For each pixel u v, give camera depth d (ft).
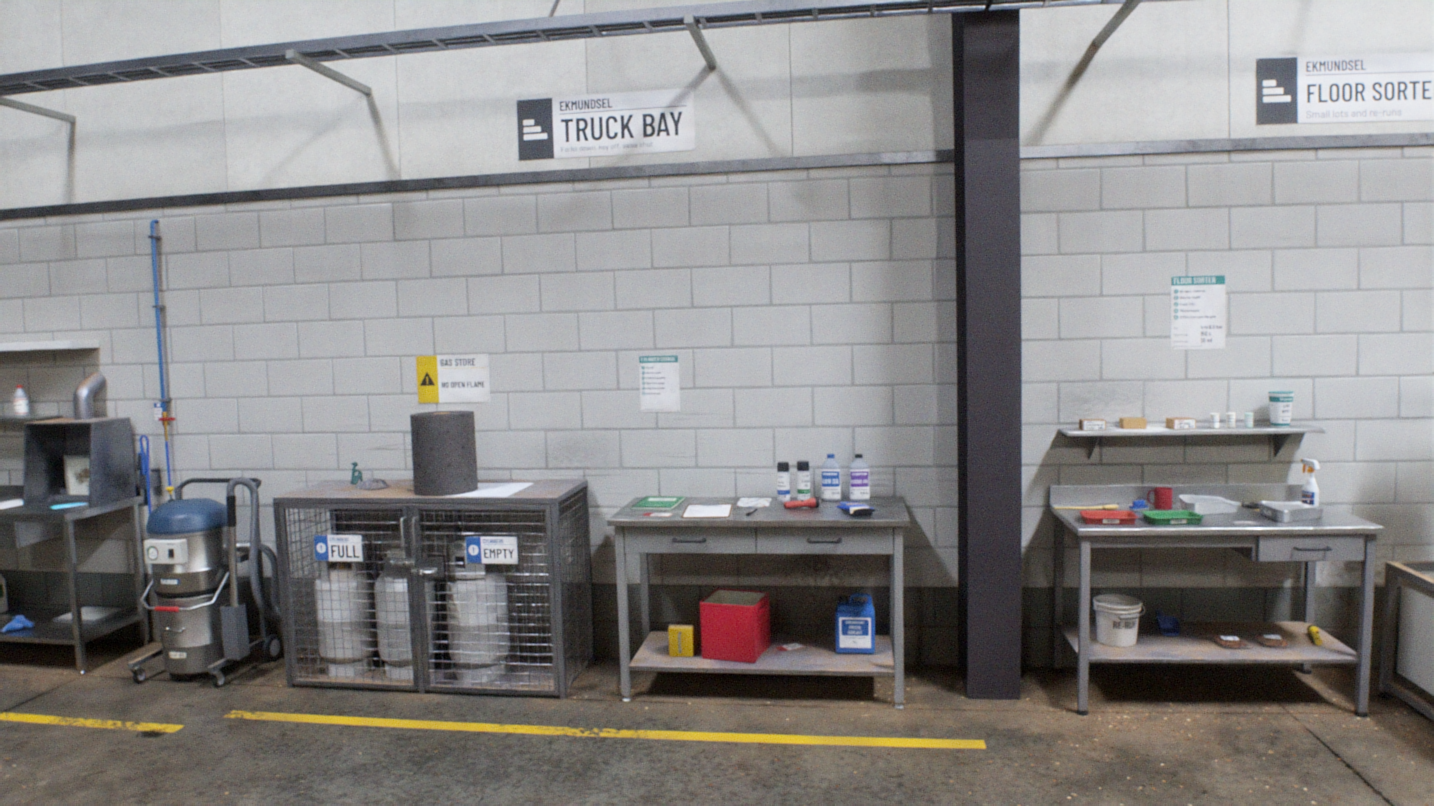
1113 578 15.676
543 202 16.557
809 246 15.962
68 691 15.795
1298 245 14.825
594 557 16.958
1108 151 15.094
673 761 12.895
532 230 16.630
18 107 16.423
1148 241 15.158
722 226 16.144
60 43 17.690
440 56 16.607
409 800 11.923
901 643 14.335
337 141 17.017
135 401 18.066
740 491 16.473
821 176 15.831
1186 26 14.793
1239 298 15.025
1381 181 14.555
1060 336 15.482
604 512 16.860
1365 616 13.223
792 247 16.001
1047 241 15.391
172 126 17.475
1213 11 14.713
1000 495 14.422
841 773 12.392
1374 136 14.476
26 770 12.768
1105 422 15.025
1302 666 15.126
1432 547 14.885
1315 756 12.210
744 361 16.277
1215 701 14.189
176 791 12.185
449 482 15.358
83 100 17.711
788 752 13.070
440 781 12.437
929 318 15.770
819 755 12.946
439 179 16.754
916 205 15.648
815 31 15.644
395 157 16.881
